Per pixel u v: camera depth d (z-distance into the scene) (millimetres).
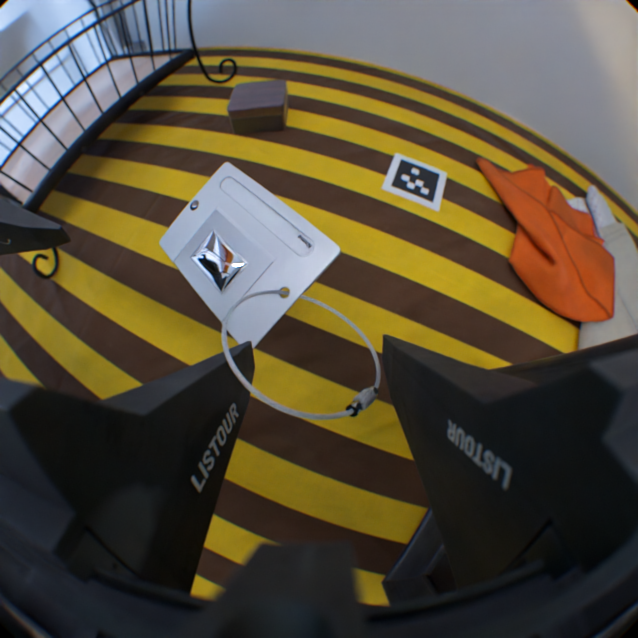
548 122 267
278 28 298
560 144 285
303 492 179
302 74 306
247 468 183
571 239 224
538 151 279
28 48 159
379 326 212
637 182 231
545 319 214
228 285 114
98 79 243
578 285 211
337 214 238
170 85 311
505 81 251
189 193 246
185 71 322
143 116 289
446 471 52
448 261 227
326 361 205
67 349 204
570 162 280
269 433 191
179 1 250
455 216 240
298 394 198
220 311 115
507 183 245
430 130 274
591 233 238
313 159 256
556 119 254
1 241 69
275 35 312
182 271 123
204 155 260
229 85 301
